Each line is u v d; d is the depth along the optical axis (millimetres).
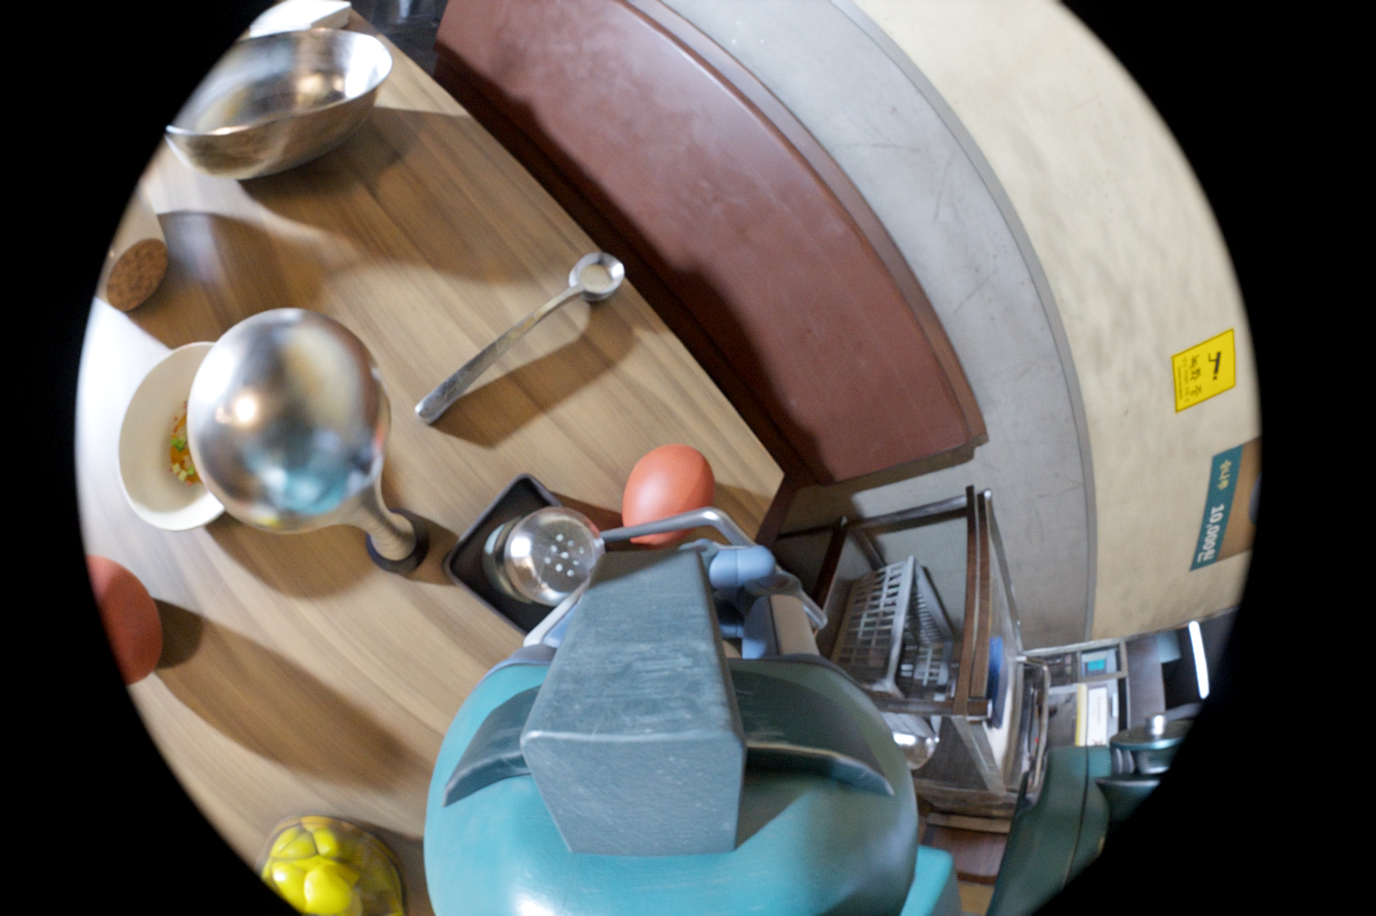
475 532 193
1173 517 342
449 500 194
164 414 84
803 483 856
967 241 419
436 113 250
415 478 185
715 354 763
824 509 944
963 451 631
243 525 114
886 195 449
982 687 322
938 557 821
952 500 620
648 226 609
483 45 449
